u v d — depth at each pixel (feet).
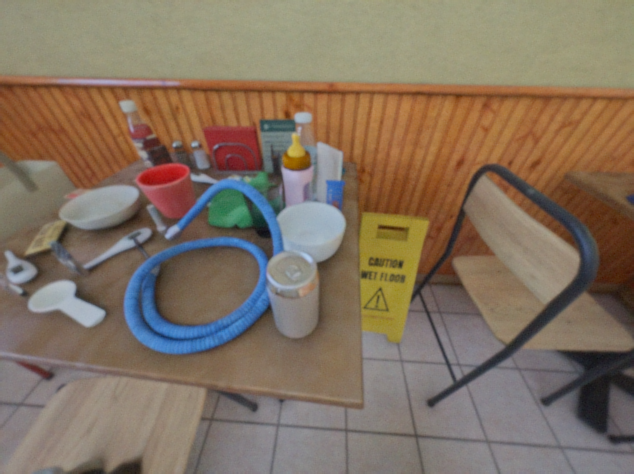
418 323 3.710
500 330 2.096
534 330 1.623
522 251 1.620
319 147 1.686
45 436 1.522
